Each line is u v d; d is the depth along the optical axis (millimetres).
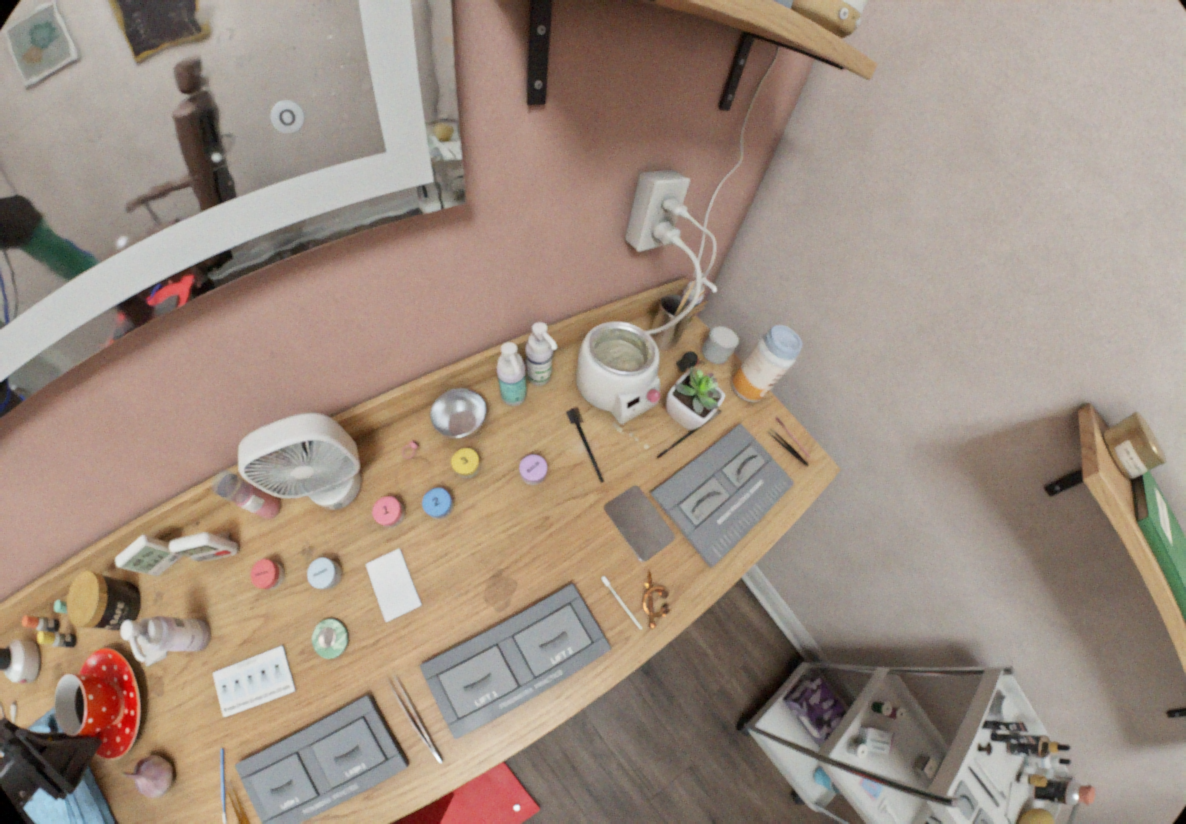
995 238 333
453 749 308
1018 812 271
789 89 437
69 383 168
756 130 482
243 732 255
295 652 326
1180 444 178
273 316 295
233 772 224
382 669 341
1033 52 182
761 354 559
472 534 450
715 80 369
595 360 518
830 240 549
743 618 1144
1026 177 266
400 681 338
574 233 467
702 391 544
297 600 359
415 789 274
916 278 454
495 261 428
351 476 418
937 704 644
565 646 381
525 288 497
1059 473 343
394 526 434
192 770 205
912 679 706
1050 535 368
